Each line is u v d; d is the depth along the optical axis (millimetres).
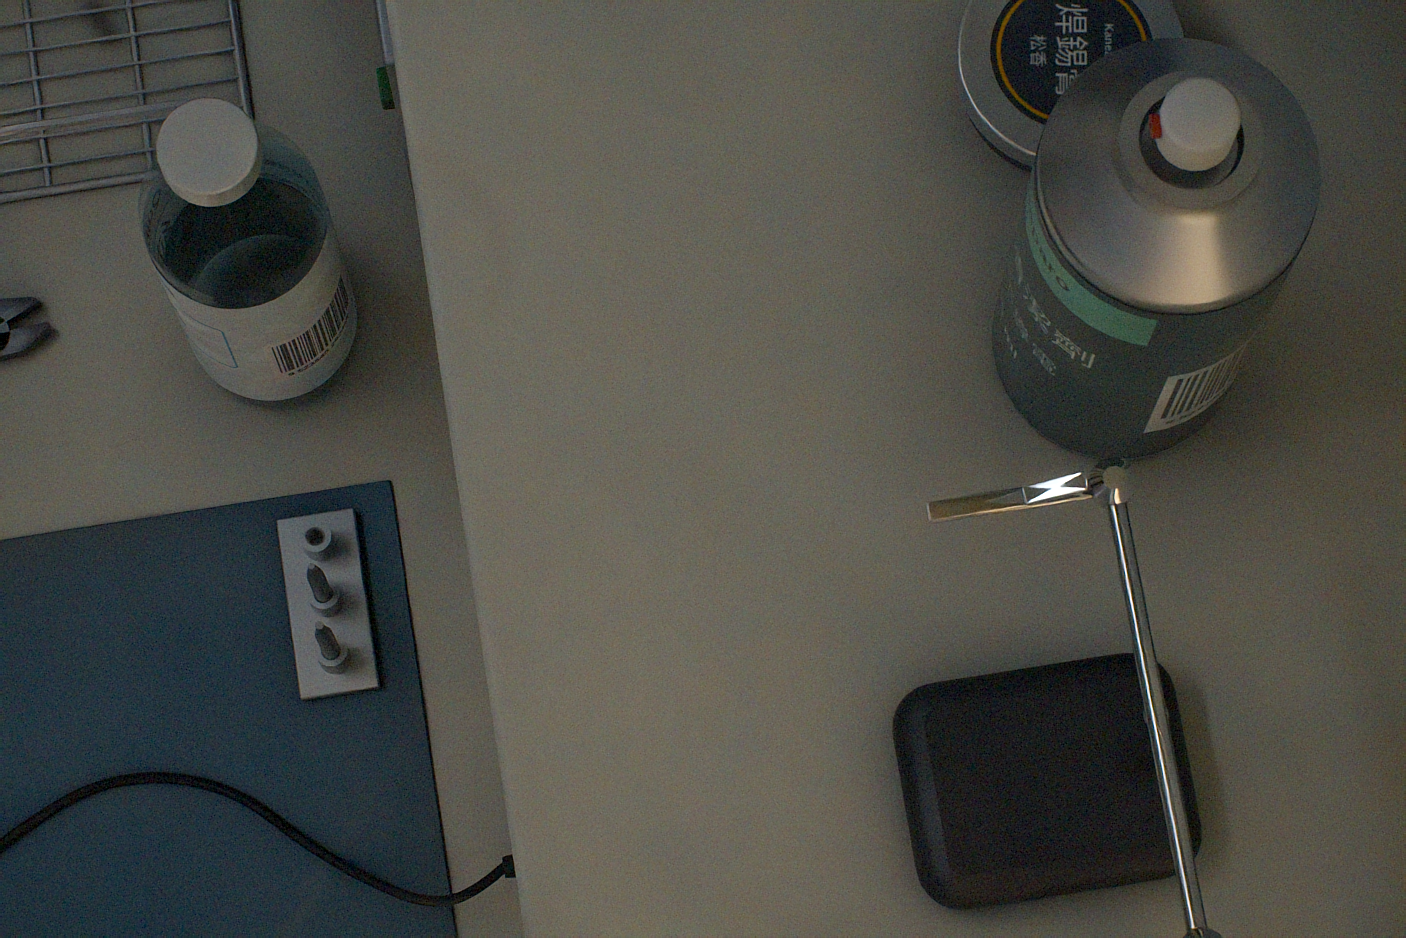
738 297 1058
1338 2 1079
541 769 1027
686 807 1025
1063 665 1021
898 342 1055
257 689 1476
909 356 1054
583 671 1033
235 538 1490
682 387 1052
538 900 1019
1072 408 1007
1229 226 894
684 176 1066
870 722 1030
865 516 1043
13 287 1515
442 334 1055
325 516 1486
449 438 1502
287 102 1534
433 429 1503
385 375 1508
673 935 1017
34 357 1508
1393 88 1073
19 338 1501
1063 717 1015
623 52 1074
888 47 1075
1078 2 1053
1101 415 1003
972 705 1015
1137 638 947
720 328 1056
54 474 1497
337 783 1468
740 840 1023
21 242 1519
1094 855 1006
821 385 1052
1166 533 1043
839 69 1073
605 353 1054
